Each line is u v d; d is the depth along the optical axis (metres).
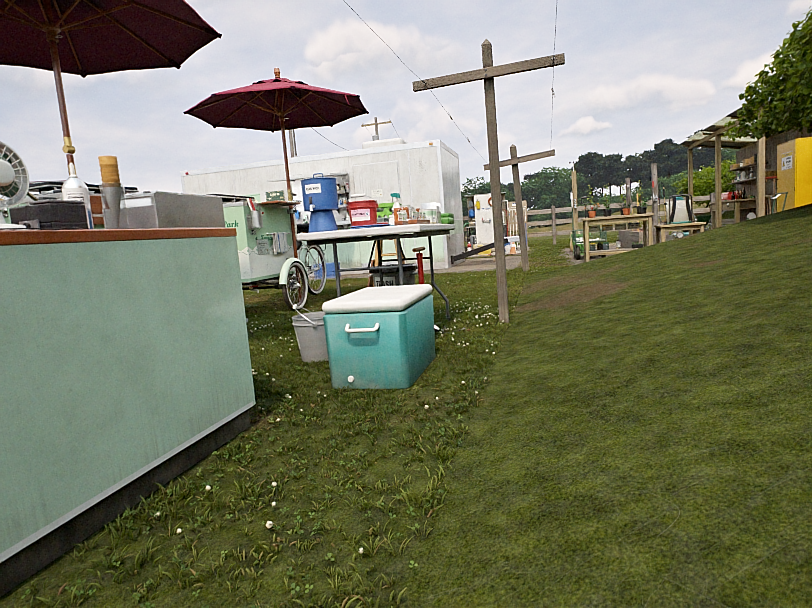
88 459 1.326
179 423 1.653
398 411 2.091
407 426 1.935
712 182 21.137
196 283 1.762
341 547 1.207
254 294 7.704
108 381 1.396
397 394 2.334
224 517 1.382
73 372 1.296
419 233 3.146
